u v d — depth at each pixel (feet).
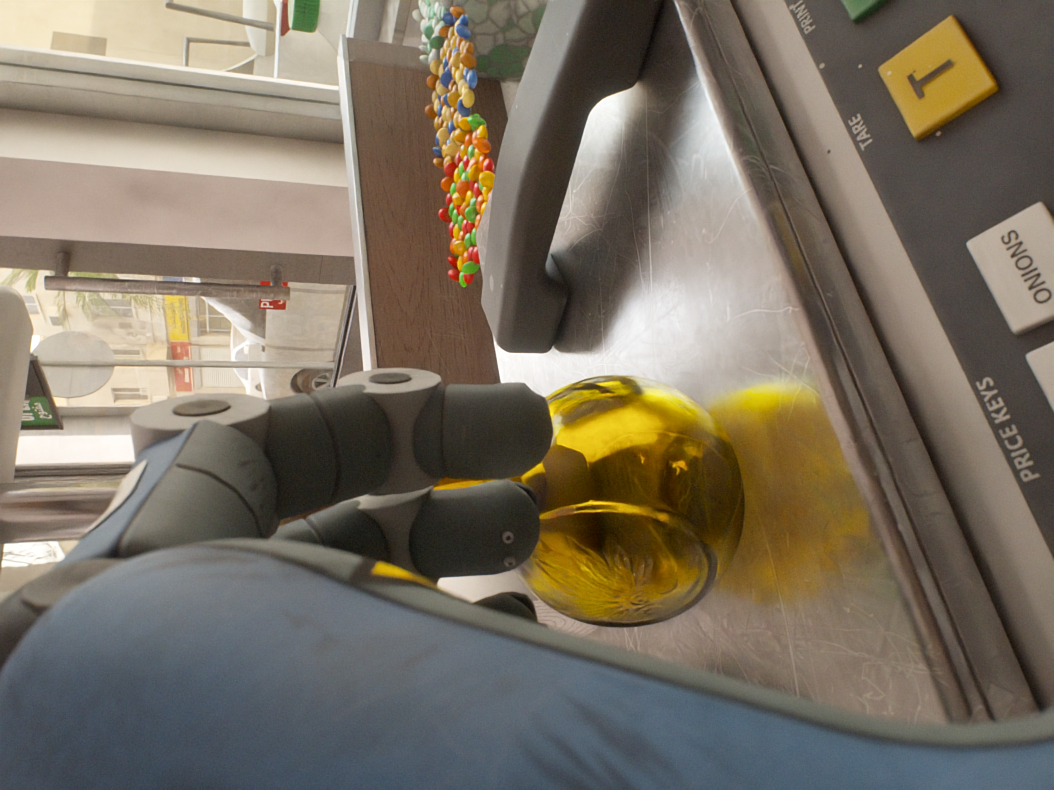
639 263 1.046
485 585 1.031
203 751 0.201
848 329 0.756
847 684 0.691
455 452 0.590
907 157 0.780
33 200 3.413
